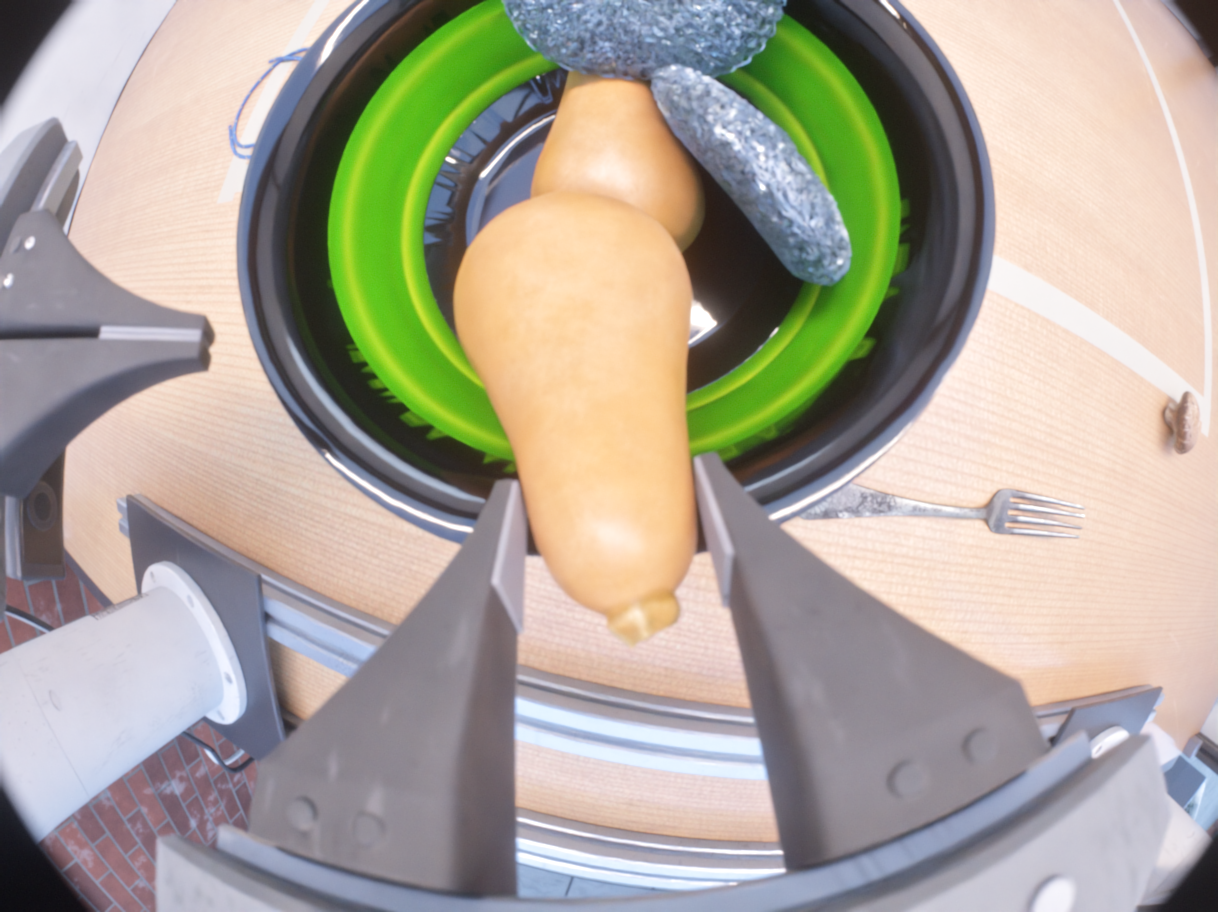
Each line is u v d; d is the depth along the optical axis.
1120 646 0.206
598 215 0.111
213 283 0.233
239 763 0.892
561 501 0.087
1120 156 0.168
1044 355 0.198
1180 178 0.154
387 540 0.236
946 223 0.108
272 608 0.215
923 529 0.214
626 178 0.139
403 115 0.160
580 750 0.207
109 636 0.136
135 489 0.258
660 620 0.084
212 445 0.243
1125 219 0.177
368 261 0.168
